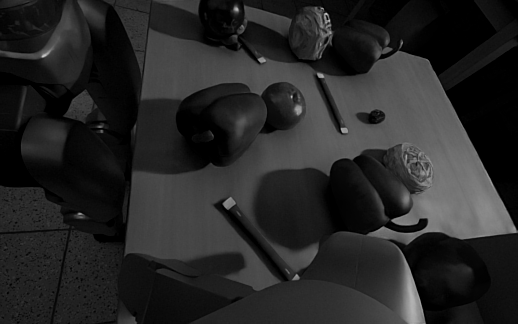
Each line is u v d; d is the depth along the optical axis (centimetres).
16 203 78.8
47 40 24.8
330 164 32.0
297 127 32.7
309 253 25.8
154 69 28.6
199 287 8.5
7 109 25.0
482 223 38.2
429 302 23.2
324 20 33.5
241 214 24.3
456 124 48.3
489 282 23.8
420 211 34.4
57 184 28.5
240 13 30.3
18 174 26.1
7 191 79.3
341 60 43.2
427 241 26.8
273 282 23.3
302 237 26.3
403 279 7.3
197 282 9.1
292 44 37.3
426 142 42.0
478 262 24.0
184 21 33.6
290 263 24.7
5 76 25.2
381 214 23.3
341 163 26.1
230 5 29.1
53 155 26.5
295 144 31.3
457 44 246.9
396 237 30.9
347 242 9.6
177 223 22.5
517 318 27.1
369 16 228.4
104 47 37.9
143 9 132.8
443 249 25.0
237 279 22.3
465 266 23.3
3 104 25.0
